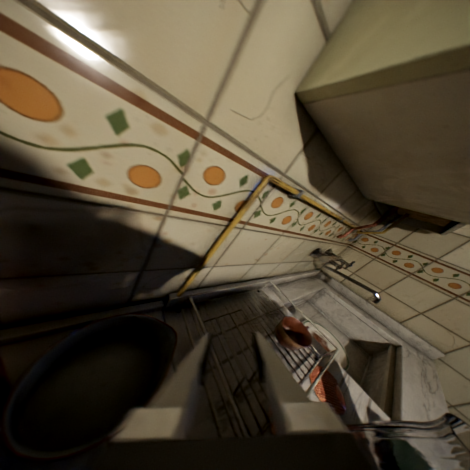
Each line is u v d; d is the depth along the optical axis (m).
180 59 0.117
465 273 0.595
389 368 0.506
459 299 0.594
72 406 0.184
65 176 0.134
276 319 0.477
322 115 0.186
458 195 0.236
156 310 0.339
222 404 0.248
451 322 0.598
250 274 0.503
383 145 0.194
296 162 0.246
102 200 0.160
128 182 0.159
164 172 0.168
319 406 0.054
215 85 0.137
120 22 0.096
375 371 0.564
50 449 0.156
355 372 0.577
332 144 0.243
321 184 0.322
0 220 0.135
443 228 0.605
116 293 0.272
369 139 0.194
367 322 0.712
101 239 0.190
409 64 0.102
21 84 0.096
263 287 0.561
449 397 0.574
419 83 0.110
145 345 0.268
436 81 0.105
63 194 0.142
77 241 0.178
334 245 0.731
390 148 0.194
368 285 0.799
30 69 0.093
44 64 0.094
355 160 0.263
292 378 0.069
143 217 0.194
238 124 0.168
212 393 0.256
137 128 0.134
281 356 0.367
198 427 0.217
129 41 0.102
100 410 0.189
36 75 0.096
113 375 0.220
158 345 0.259
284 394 0.061
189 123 0.148
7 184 0.122
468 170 0.175
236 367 0.307
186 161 0.171
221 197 0.228
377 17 0.120
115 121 0.125
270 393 0.068
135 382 0.222
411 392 0.420
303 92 0.163
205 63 0.125
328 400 0.311
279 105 0.173
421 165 0.202
